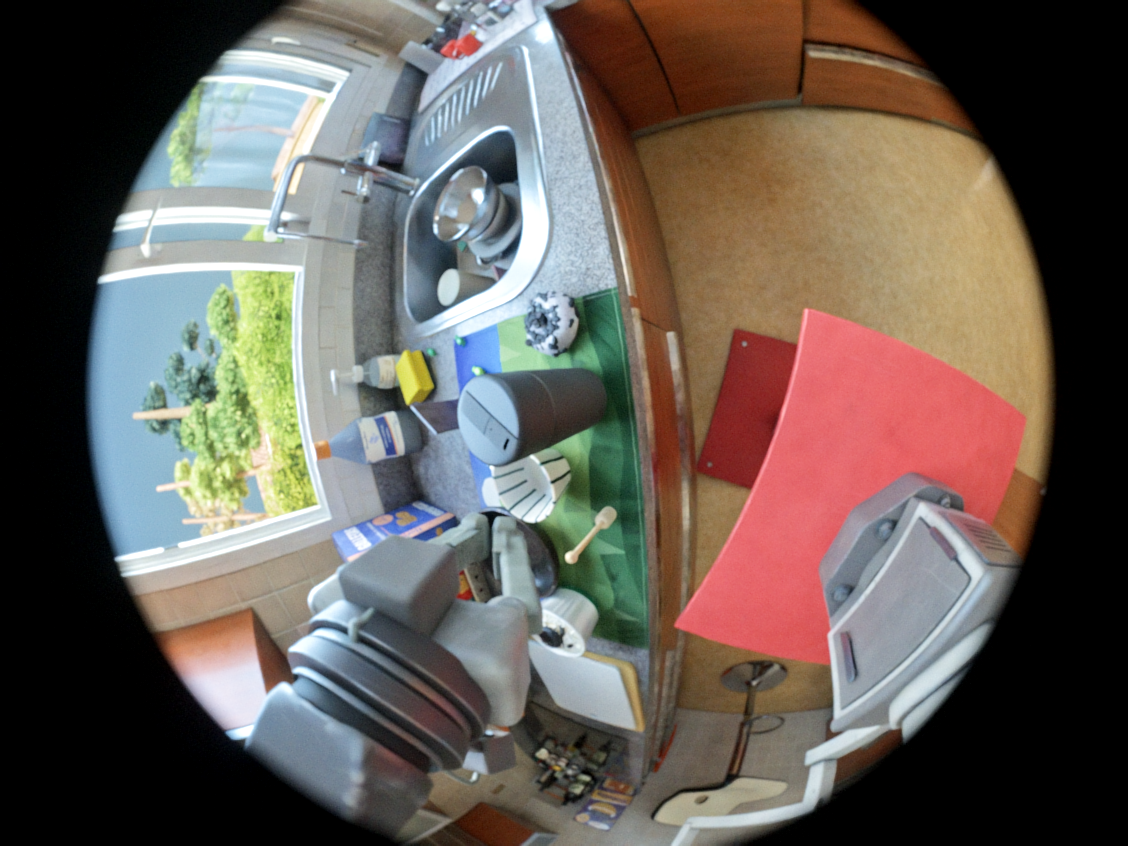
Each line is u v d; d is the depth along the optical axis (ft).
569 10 0.991
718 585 0.983
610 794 1.373
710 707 3.424
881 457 0.613
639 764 1.268
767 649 0.830
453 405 1.335
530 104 1.106
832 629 0.509
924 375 0.486
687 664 3.756
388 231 1.942
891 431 0.588
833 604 0.583
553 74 1.011
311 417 1.437
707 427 3.463
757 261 2.860
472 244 2.047
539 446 0.744
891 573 0.371
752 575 0.902
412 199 1.764
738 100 2.072
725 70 1.583
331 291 1.591
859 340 0.645
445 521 1.714
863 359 0.644
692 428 3.110
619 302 1.037
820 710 1.805
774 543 0.856
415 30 1.162
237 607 0.558
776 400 2.927
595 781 1.910
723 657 3.370
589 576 1.253
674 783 1.562
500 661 0.187
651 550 1.131
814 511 0.769
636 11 0.943
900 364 0.552
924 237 1.332
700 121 2.760
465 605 0.262
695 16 0.861
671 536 1.817
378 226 1.849
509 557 0.468
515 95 1.155
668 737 3.002
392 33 1.048
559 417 0.779
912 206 1.312
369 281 1.826
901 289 1.787
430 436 1.821
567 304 1.064
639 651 1.148
